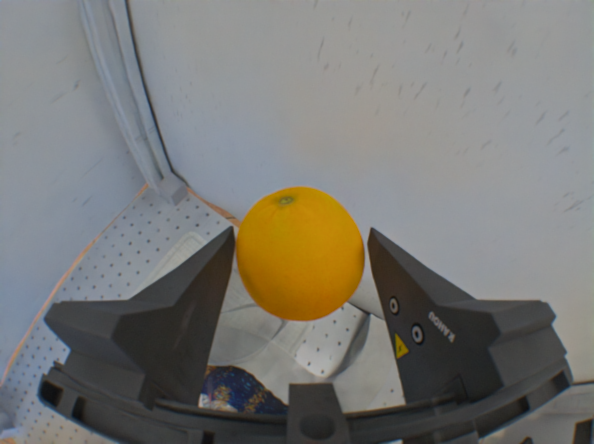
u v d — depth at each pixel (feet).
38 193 0.685
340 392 1.022
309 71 0.460
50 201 0.766
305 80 0.483
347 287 0.331
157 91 0.819
